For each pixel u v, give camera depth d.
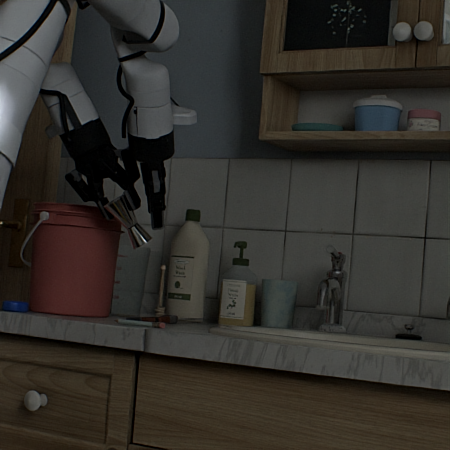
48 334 1.512
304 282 1.839
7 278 1.976
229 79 1.969
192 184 1.980
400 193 1.763
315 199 1.844
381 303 1.761
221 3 1.997
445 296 1.705
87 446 1.495
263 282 1.780
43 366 1.559
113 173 1.537
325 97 1.853
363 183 1.800
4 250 1.988
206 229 1.954
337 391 1.302
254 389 1.362
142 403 1.451
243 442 1.363
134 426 1.454
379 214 1.779
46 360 1.548
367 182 1.796
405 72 1.653
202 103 1.995
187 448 1.406
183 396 1.417
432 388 1.240
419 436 1.242
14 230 1.972
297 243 1.853
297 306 1.834
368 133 1.667
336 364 1.274
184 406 1.415
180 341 1.393
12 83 0.989
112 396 1.479
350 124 1.823
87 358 1.509
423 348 1.583
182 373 1.422
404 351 1.266
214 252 1.940
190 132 2.002
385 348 1.274
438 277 1.714
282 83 1.813
